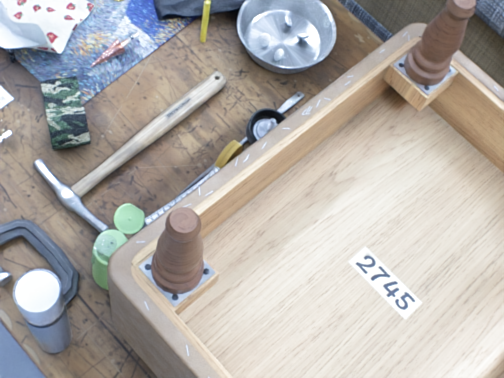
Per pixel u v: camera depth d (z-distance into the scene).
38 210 0.985
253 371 0.795
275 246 0.860
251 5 1.140
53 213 0.985
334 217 0.886
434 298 0.856
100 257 0.882
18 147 1.021
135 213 0.893
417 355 0.824
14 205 0.984
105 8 1.138
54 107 1.050
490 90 0.887
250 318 0.819
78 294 0.942
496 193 0.927
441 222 0.900
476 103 0.903
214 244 0.852
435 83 0.876
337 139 0.933
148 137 1.032
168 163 1.038
